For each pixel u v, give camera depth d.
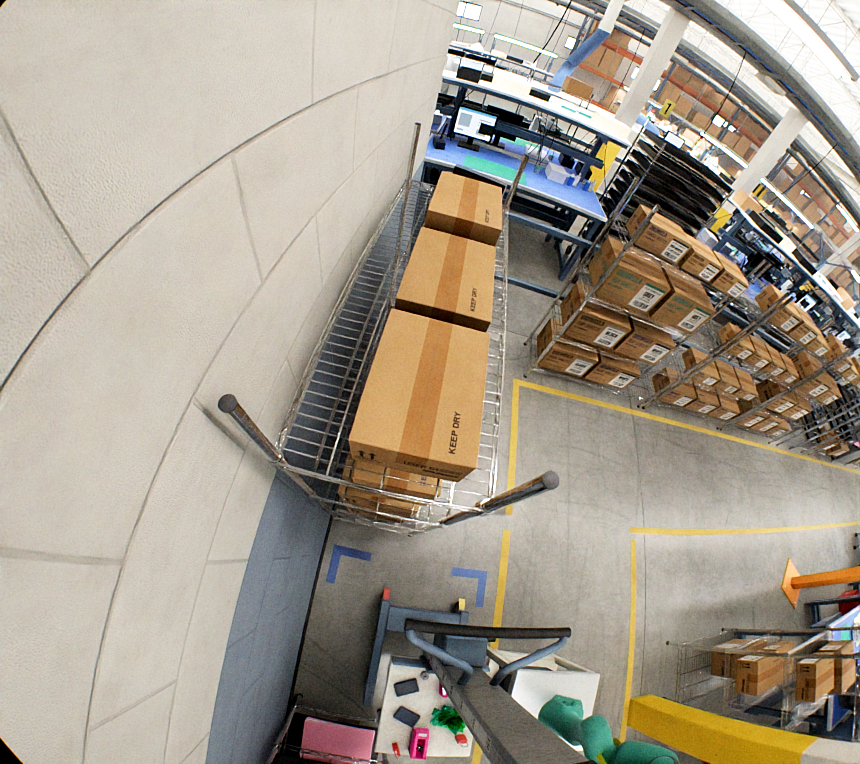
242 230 0.333
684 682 1.397
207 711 0.331
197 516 0.351
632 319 1.967
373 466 0.779
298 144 0.380
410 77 0.775
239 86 0.218
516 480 2.044
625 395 2.506
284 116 0.316
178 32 0.122
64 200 0.108
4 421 0.094
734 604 1.768
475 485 1.969
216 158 0.239
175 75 0.145
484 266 0.797
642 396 2.717
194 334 0.298
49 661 0.092
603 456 2.284
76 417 0.156
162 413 0.265
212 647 0.382
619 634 1.580
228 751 0.381
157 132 0.158
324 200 0.551
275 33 0.218
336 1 0.274
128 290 0.190
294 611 1.025
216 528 0.408
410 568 1.624
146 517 0.246
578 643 1.525
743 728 0.666
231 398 0.354
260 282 0.419
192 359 0.304
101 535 0.180
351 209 0.731
